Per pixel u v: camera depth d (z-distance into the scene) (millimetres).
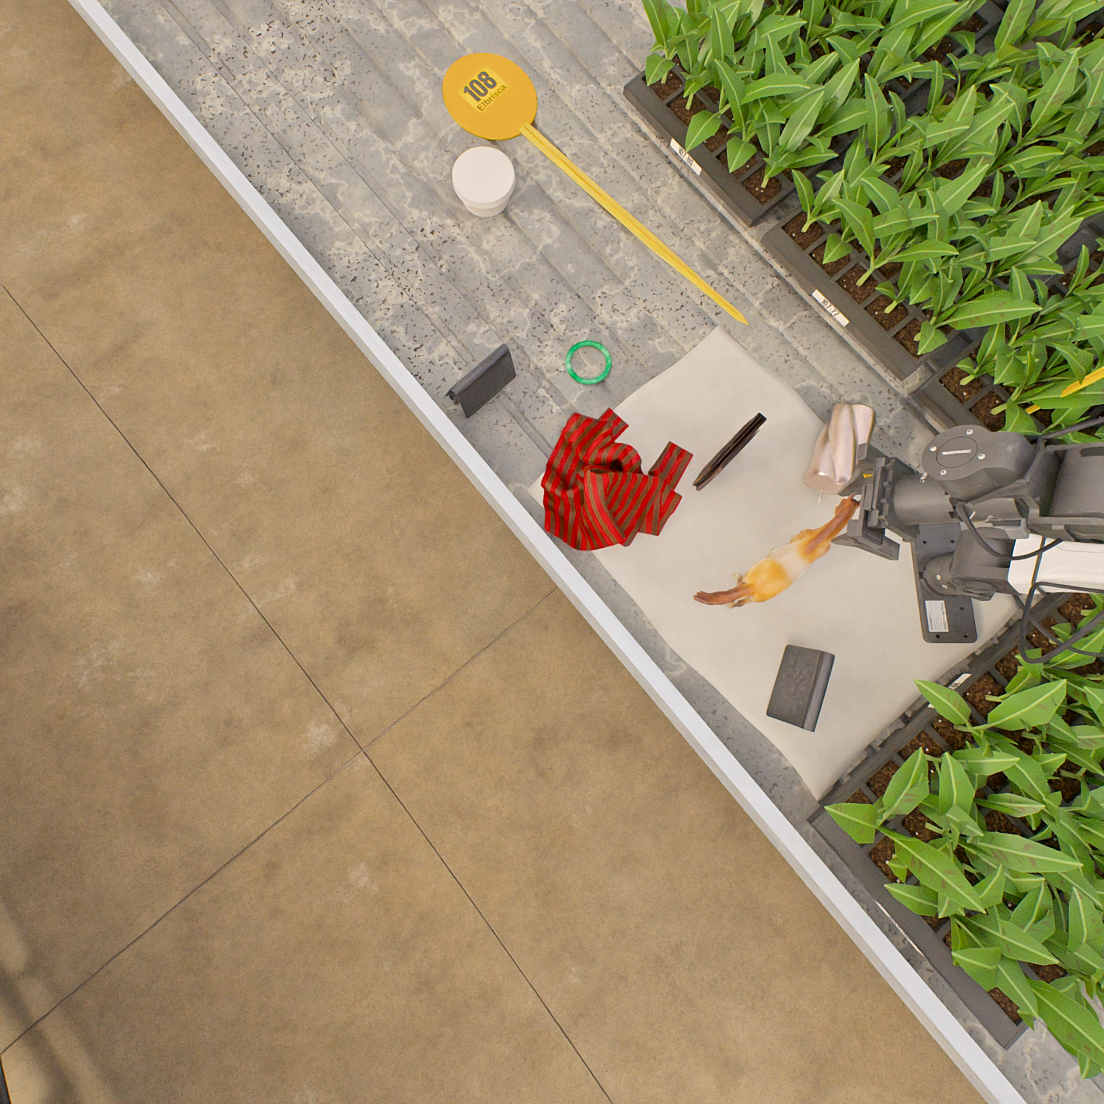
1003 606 886
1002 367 804
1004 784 789
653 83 976
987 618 883
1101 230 995
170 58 1042
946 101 970
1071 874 709
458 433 904
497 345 957
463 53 1059
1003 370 804
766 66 883
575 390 944
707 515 909
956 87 975
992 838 710
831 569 895
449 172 1011
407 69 1044
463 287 982
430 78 1042
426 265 981
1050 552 712
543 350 956
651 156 1019
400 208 1000
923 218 821
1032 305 796
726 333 962
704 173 949
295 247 957
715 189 952
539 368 952
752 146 884
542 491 914
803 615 882
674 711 833
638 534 903
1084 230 994
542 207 1001
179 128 1074
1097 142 957
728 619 881
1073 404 794
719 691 862
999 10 993
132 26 1052
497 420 935
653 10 896
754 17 889
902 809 728
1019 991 671
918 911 718
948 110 906
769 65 883
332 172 1009
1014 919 702
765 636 876
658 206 1010
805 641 876
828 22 992
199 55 1044
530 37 1057
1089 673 815
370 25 1058
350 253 984
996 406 882
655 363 953
